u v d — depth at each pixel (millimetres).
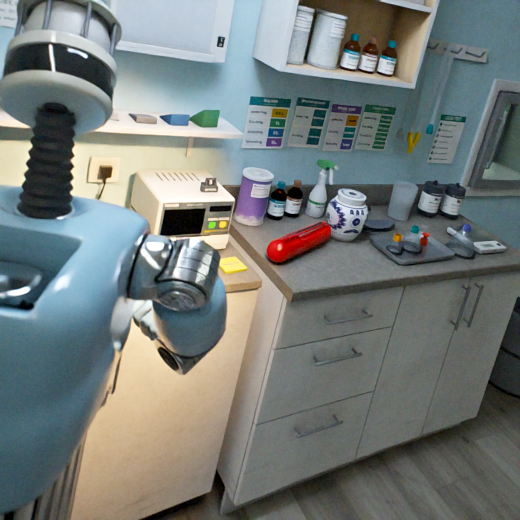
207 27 1877
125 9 1729
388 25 2344
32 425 745
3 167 1779
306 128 2312
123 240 905
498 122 2904
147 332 1230
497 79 2816
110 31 1010
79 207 965
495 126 2903
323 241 2121
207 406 1918
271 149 2263
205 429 1951
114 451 1780
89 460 1743
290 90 2211
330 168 2317
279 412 1999
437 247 2376
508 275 2485
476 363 2601
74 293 759
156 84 1924
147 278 943
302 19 1948
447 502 2414
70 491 1042
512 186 3172
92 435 1716
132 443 1805
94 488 1791
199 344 1059
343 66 2165
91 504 1807
